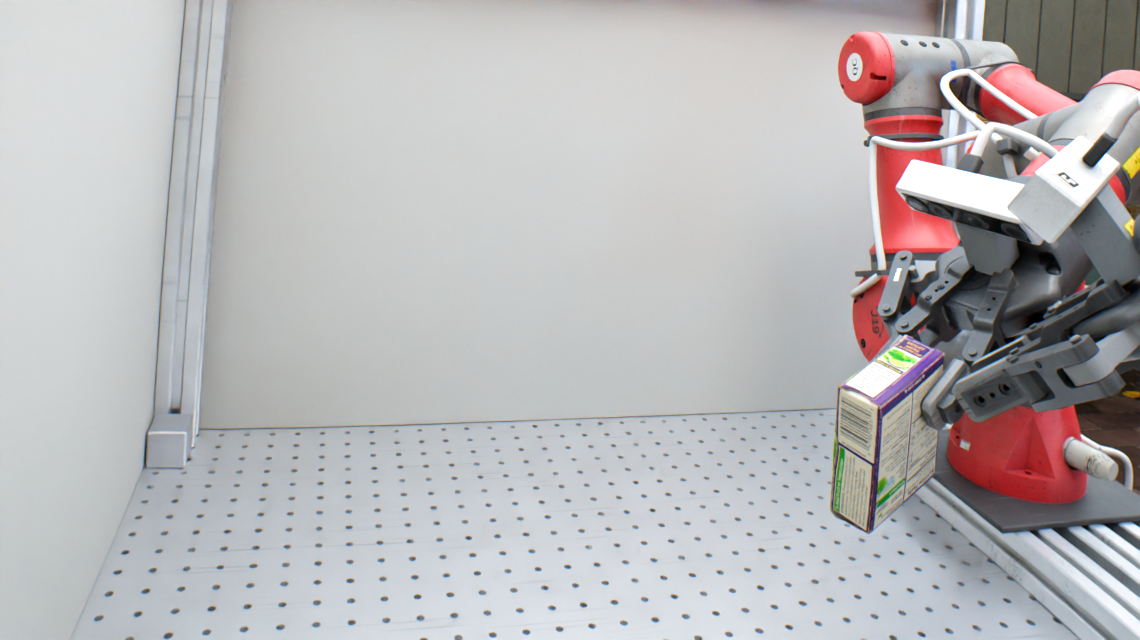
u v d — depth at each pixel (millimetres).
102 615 621
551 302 993
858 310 845
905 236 825
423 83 956
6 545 452
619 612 674
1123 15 3318
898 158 852
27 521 482
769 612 685
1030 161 663
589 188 1003
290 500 791
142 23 687
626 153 1014
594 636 644
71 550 577
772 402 1061
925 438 513
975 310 539
